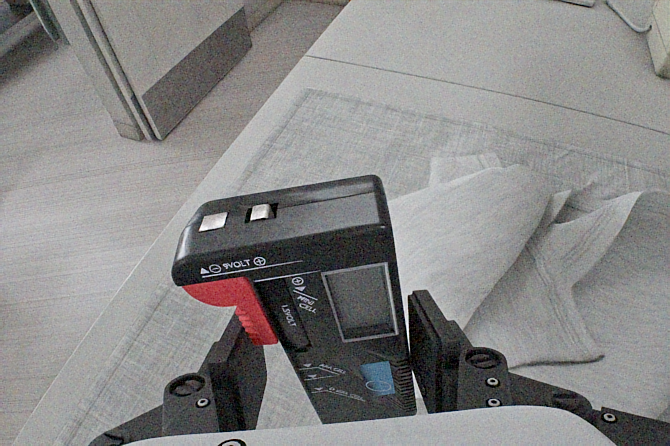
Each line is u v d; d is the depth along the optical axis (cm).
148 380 25.4
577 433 6.3
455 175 33.6
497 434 6.5
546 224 30.0
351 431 6.9
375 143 38.4
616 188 33.8
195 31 198.2
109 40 155.6
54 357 132.2
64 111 222.3
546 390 9.3
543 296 26.7
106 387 25.1
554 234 29.2
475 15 53.9
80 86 237.6
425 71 45.7
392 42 49.9
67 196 179.8
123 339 27.2
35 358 131.9
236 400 10.8
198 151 193.9
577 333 24.9
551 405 8.7
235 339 11.6
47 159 196.9
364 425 7.1
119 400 24.6
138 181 183.3
